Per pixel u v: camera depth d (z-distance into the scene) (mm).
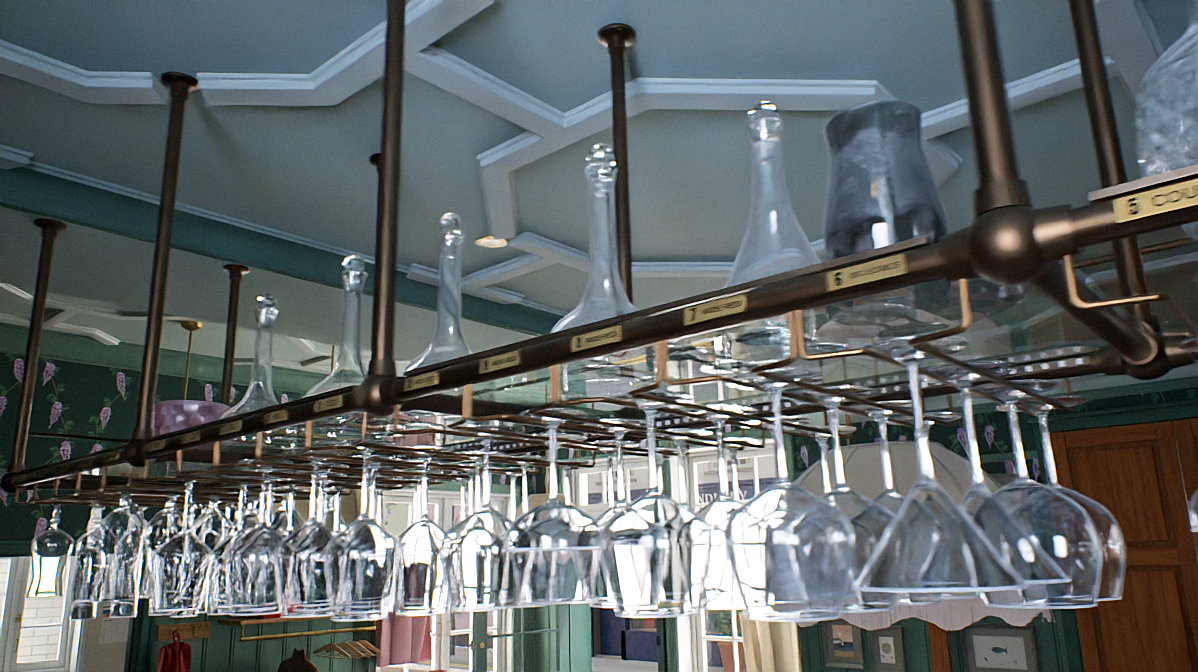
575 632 6970
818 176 2102
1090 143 1964
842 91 1681
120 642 7070
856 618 1985
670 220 2356
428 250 2542
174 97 1605
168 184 1563
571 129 1792
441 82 1605
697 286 2941
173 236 2221
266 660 5388
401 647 5960
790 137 1902
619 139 1449
